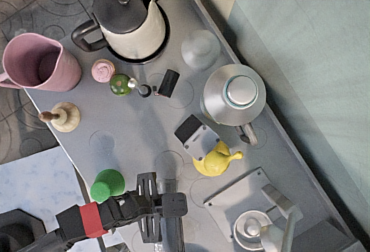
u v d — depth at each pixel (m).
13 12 1.676
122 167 0.933
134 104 0.929
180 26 0.923
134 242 0.936
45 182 1.014
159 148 0.930
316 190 0.884
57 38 1.674
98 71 0.876
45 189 1.015
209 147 0.813
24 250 0.622
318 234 0.868
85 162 0.935
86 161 0.935
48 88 0.801
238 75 0.588
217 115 0.658
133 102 0.929
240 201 0.918
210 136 0.806
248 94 0.569
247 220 0.746
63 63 0.774
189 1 0.922
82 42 0.769
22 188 1.016
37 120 1.682
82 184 1.044
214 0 0.860
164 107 0.928
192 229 0.932
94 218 0.634
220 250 0.931
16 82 0.747
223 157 0.753
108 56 0.929
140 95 0.921
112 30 0.709
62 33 1.673
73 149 0.935
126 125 0.931
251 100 0.570
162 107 0.928
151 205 0.690
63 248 0.628
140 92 0.880
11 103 1.683
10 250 0.937
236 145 0.926
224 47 0.868
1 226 1.010
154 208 0.684
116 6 0.702
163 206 0.673
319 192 0.866
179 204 0.670
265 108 0.863
